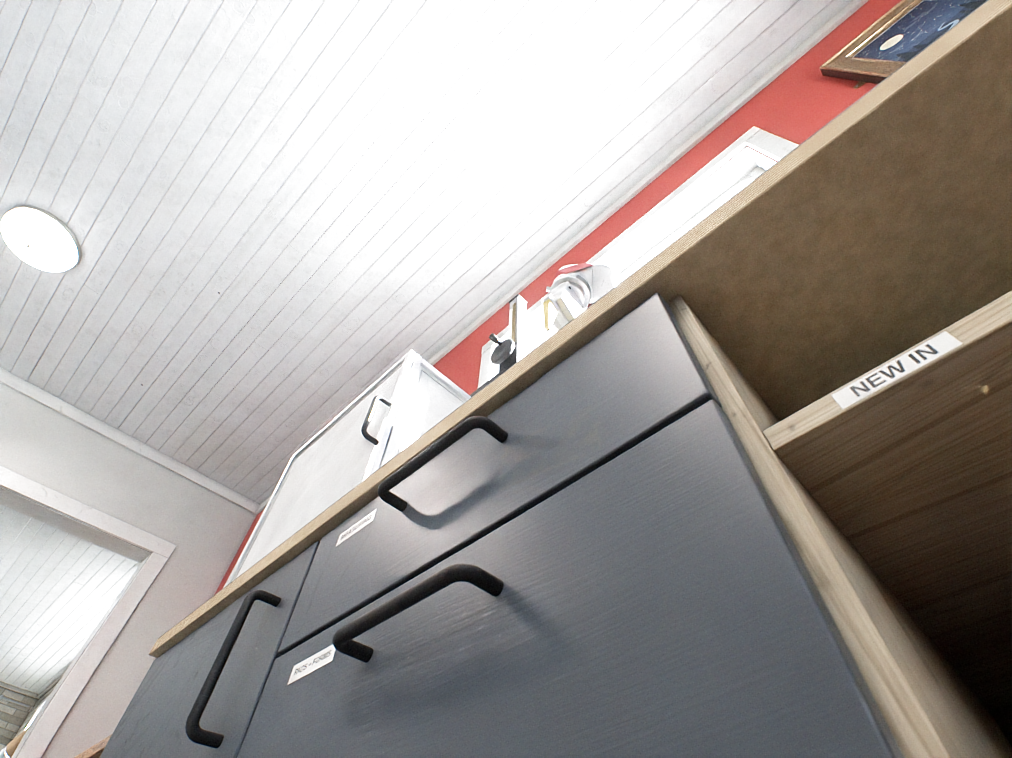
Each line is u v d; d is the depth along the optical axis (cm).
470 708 26.9
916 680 18.8
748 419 28.5
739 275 40.6
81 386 288.6
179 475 324.6
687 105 206.0
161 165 216.5
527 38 191.5
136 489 300.1
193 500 322.4
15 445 266.1
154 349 274.0
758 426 27.9
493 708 25.8
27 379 285.0
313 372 286.0
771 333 44.0
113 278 248.0
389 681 33.3
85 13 183.3
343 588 46.9
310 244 239.8
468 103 204.8
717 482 24.9
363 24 187.6
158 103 201.9
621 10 186.5
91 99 200.4
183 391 292.1
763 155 163.3
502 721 24.9
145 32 187.3
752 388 45.5
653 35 191.1
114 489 291.0
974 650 42.0
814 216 37.7
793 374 46.8
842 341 44.7
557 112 207.1
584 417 36.7
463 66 196.6
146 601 271.8
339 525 57.8
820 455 26.8
